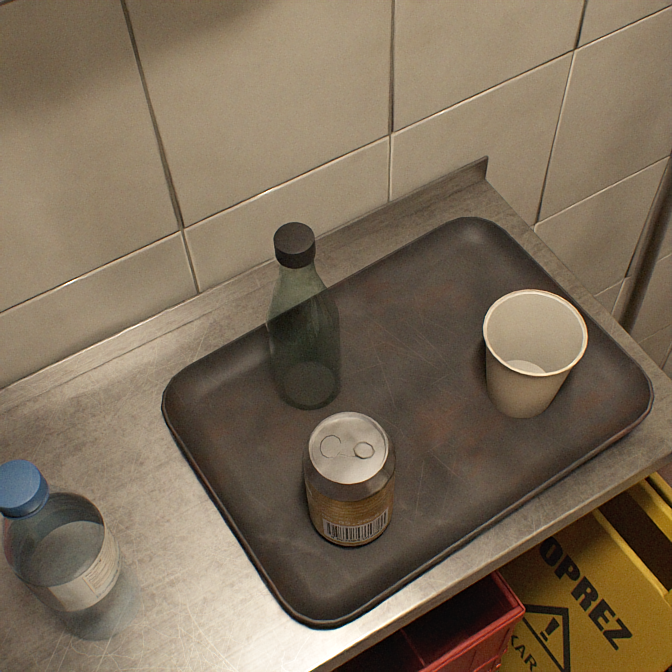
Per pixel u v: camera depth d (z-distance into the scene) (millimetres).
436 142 880
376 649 1281
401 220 928
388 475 663
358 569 732
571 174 1057
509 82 871
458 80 830
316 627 715
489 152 938
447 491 765
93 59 617
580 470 777
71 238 725
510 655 1472
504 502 749
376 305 866
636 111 1031
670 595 1119
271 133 755
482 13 782
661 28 938
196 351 853
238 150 750
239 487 772
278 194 816
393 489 703
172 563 746
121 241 756
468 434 792
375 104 796
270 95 724
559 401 806
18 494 547
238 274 861
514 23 813
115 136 674
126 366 847
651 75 992
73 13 585
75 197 696
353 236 907
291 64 712
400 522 752
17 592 737
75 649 712
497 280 877
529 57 859
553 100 930
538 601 1357
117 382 838
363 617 718
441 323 853
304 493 768
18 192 665
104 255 758
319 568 733
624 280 1367
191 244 804
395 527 750
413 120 838
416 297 870
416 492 765
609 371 817
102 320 816
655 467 795
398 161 871
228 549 750
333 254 908
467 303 864
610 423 789
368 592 715
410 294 872
